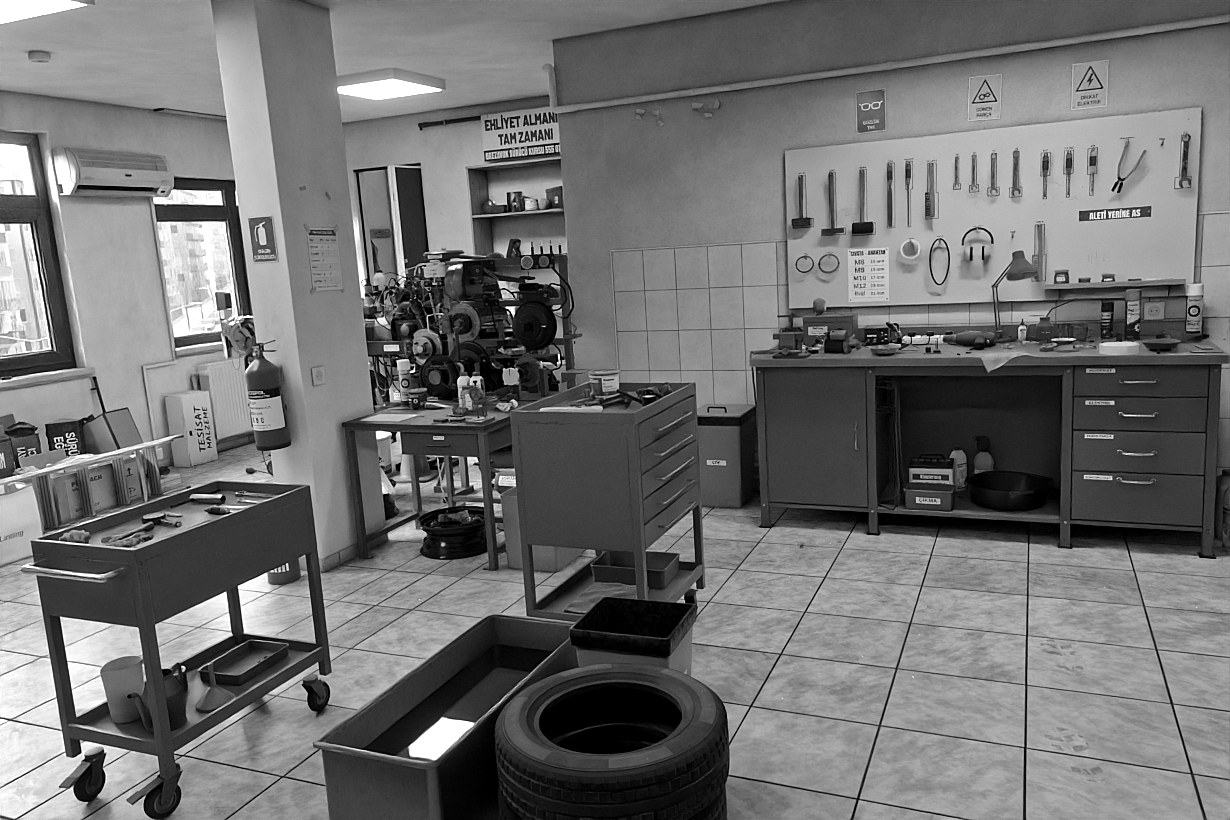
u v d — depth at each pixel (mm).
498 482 5586
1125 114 4476
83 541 2647
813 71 4998
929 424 4959
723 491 5235
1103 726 2800
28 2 3988
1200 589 3752
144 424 7113
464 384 4871
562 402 3534
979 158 4725
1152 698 2944
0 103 6129
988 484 4759
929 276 4918
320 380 4542
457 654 2939
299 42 4409
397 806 2303
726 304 5417
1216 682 3022
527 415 3189
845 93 4953
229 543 2762
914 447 5011
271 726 3111
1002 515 4398
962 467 4808
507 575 4389
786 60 5043
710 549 4572
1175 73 4371
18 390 6245
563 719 2604
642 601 2962
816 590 3972
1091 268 4616
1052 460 4752
